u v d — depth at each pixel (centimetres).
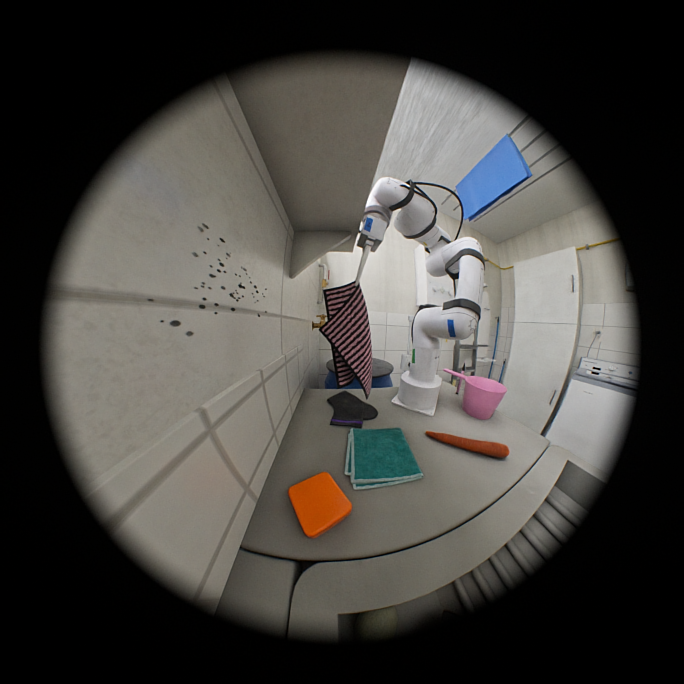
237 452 8.8
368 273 89.1
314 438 22.1
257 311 15.8
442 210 75.5
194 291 6.1
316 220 21.3
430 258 28.2
